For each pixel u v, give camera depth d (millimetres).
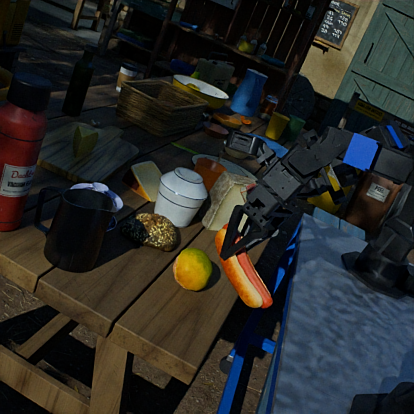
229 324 2207
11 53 3961
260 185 633
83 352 1727
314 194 984
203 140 1752
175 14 5721
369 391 925
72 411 1188
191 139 1709
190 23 4322
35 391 1208
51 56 5210
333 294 1226
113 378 1057
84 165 1153
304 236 1485
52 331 1356
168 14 3988
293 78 4170
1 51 3745
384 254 1365
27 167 797
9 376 1222
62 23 7200
